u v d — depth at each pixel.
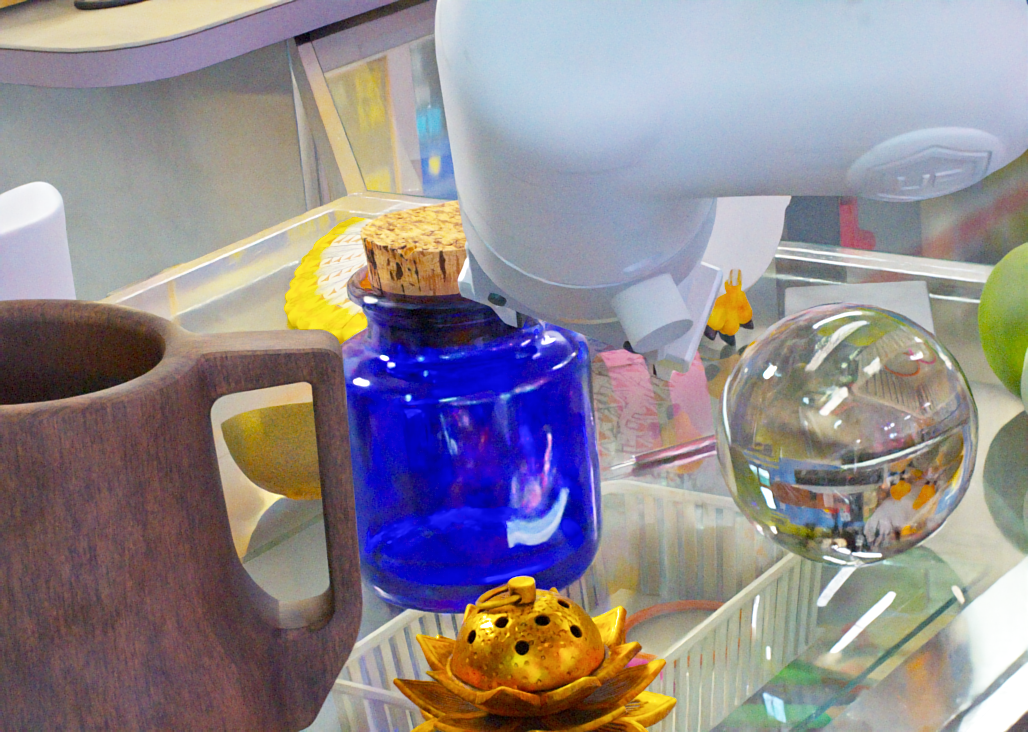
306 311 1.291
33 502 0.702
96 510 0.709
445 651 0.868
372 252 0.943
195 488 0.735
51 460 0.700
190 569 0.734
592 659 0.843
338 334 1.237
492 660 0.836
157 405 0.717
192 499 0.734
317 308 1.287
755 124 0.633
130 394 0.710
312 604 0.782
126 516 0.715
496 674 0.835
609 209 0.667
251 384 0.743
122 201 2.379
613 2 0.631
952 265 1.302
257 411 1.056
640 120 0.628
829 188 0.661
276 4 1.931
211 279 1.417
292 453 1.057
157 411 0.718
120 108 2.340
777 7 0.634
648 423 1.665
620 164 0.640
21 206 1.111
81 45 1.844
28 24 1.938
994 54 0.628
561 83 0.626
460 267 0.929
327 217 1.500
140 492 0.717
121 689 0.720
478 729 0.845
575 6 0.631
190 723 0.731
